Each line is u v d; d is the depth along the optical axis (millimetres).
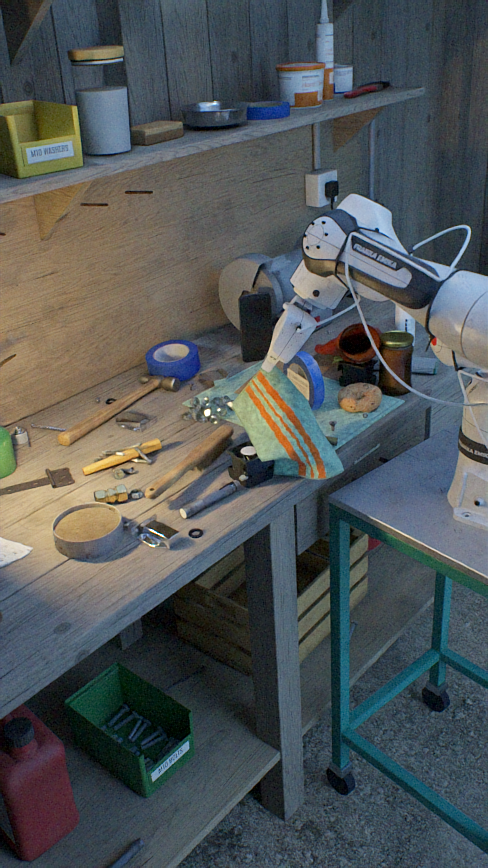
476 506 1442
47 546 1330
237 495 1430
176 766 1724
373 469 1734
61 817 1583
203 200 1958
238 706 1878
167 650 2049
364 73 2417
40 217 1618
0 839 1617
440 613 1966
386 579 2240
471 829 1600
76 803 1678
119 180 1755
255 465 1433
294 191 2203
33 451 1608
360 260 1156
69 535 1312
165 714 1788
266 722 1751
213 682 1947
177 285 1970
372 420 1633
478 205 2906
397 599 2167
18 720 1504
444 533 1430
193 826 1618
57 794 1556
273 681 1674
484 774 1946
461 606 2459
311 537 1617
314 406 1638
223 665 1993
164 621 2142
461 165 2852
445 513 1482
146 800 1675
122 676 1854
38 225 1633
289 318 1309
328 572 1962
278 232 2199
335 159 2300
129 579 1245
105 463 1520
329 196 2220
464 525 1448
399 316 1888
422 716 2107
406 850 1789
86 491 1469
